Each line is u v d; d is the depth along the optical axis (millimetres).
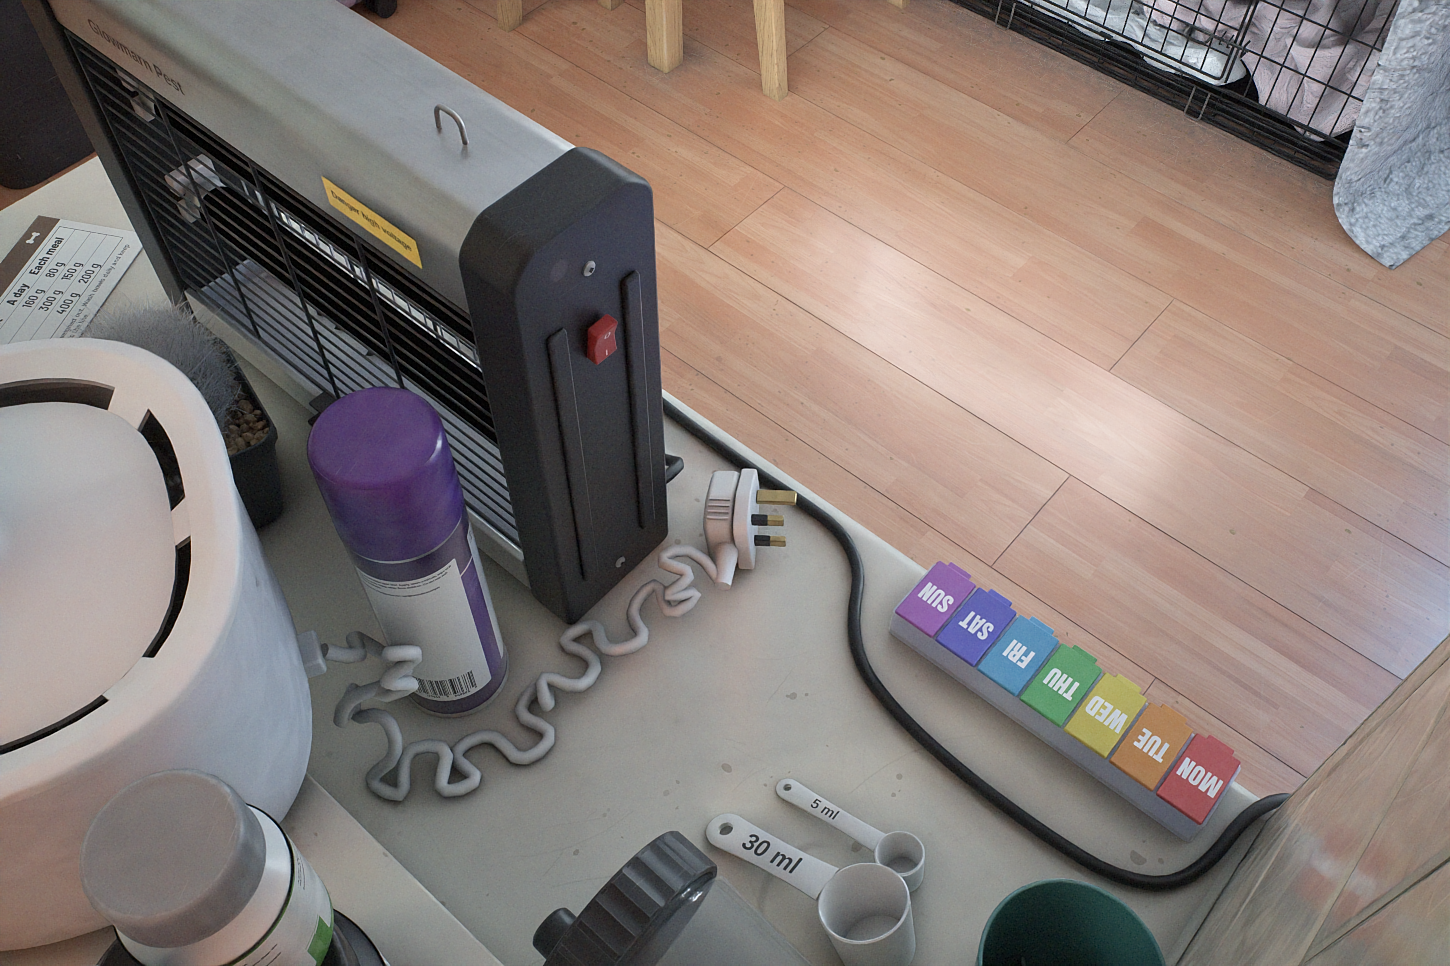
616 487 638
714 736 655
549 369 529
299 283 650
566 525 618
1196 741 628
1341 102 2134
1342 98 2141
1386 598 1649
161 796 330
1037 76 2281
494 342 515
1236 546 1694
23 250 856
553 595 671
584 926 506
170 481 483
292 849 358
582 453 585
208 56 553
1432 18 1802
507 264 478
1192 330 1922
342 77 537
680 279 1976
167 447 531
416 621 578
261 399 784
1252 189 2109
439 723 658
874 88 2257
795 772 644
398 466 500
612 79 2265
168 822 326
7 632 419
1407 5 1796
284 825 525
